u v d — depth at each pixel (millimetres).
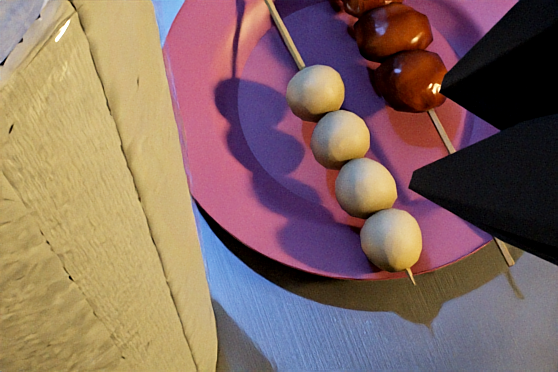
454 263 392
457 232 380
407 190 399
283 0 428
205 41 412
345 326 381
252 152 404
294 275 389
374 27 399
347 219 388
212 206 381
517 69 69
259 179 394
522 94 72
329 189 398
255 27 423
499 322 383
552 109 73
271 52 423
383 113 412
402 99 388
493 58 69
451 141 408
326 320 382
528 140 58
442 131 390
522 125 60
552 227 51
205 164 389
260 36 425
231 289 386
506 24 69
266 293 386
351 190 365
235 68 417
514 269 391
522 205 56
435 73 392
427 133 409
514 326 382
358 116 383
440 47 425
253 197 386
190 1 416
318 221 384
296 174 401
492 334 381
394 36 397
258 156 404
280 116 411
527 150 58
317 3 433
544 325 383
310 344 378
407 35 397
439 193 68
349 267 373
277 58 422
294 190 398
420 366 376
